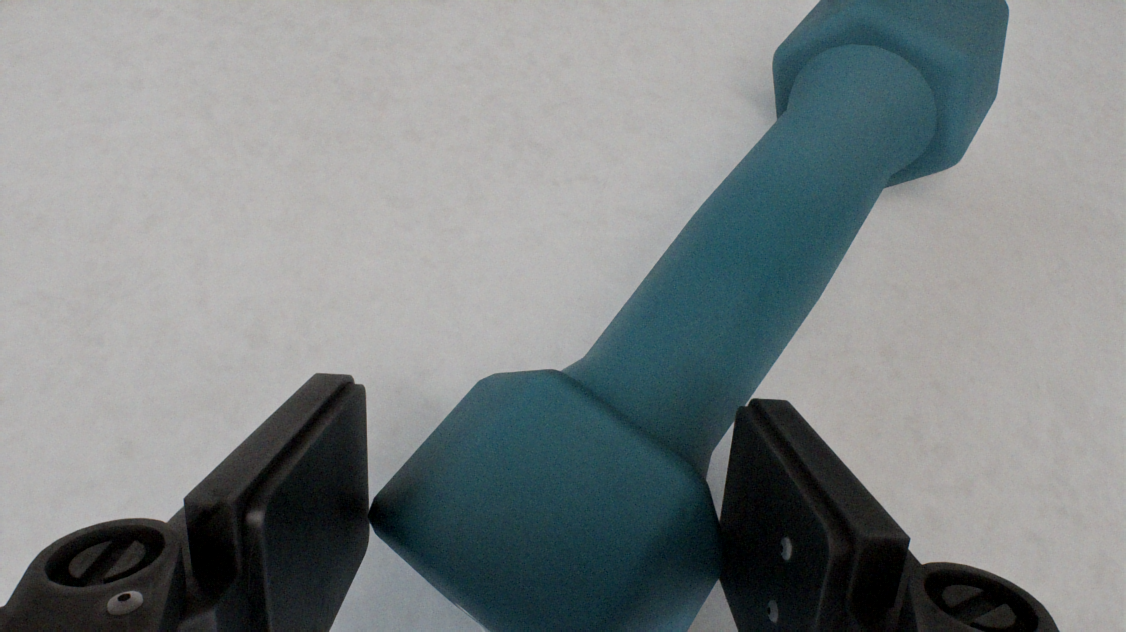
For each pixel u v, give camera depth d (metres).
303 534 0.077
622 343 0.111
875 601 0.066
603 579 0.082
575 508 0.085
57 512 0.121
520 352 0.146
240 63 0.174
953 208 0.179
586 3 0.199
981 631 0.055
